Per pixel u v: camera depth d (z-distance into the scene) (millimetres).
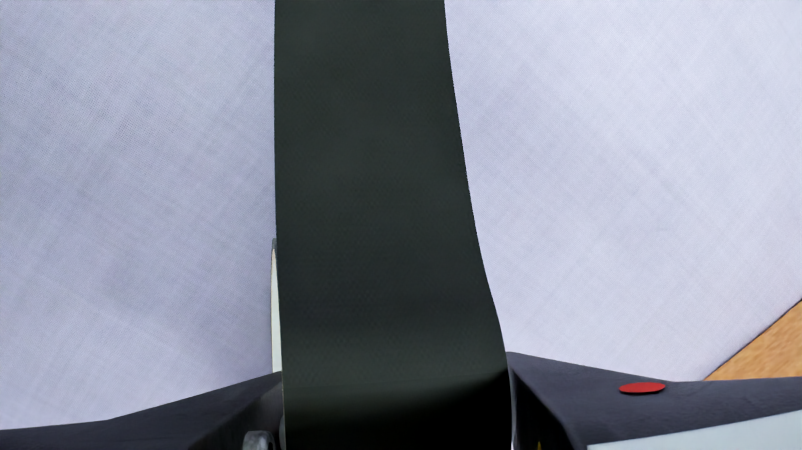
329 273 93
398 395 85
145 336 133
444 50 115
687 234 163
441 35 116
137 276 128
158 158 120
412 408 85
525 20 130
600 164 147
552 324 161
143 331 132
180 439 58
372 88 109
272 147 126
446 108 111
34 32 106
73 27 107
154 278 129
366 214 100
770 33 148
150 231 125
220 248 130
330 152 103
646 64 141
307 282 92
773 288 181
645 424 51
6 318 123
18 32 105
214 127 121
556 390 69
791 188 169
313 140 103
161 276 129
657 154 151
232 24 115
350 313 89
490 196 143
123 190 121
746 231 169
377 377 85
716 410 52
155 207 124
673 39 141
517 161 141
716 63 146
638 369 176
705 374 186
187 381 139
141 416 70
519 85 135
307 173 101
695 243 165
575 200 149
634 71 141
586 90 140
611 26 136
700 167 156
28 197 116
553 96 138
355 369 85
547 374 80
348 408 83
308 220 98
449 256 100
